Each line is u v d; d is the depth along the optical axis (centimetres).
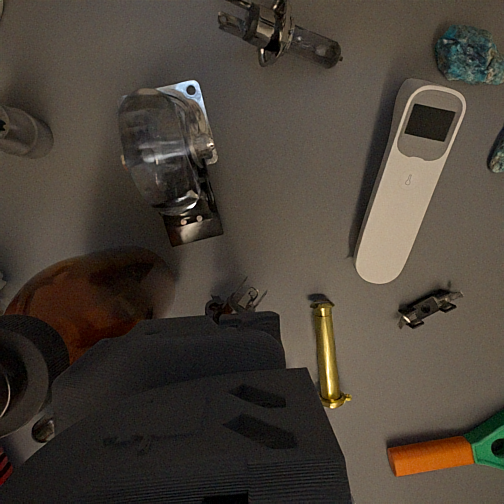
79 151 28.3
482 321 30.7
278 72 28.5
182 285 29.5
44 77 27.9
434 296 29.5
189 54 28.1
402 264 27.7
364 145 29.2
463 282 30.4
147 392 9.4
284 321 30.0
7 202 28.4
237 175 28.9
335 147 29.1
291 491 6.5
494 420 30.8
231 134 28.7
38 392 13.1
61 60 27.8
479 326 30.7
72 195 28.6
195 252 29.3
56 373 13.5
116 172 28.6
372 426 31.0
